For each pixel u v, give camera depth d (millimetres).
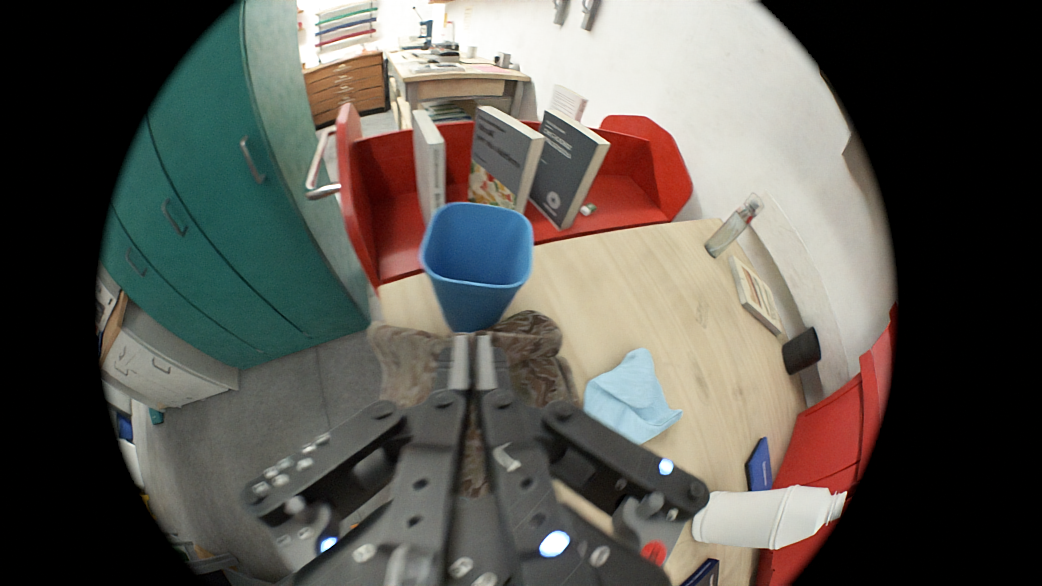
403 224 406
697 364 240
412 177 415
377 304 1173
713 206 470
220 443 615
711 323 275
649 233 335
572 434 62
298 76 338
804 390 255
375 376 1014
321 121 1959
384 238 387
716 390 226
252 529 445
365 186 384
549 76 808
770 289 363
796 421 209
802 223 223
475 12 949
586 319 244
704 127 383
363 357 1042
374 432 58
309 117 500
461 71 803
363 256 288
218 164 214
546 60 763
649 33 318
